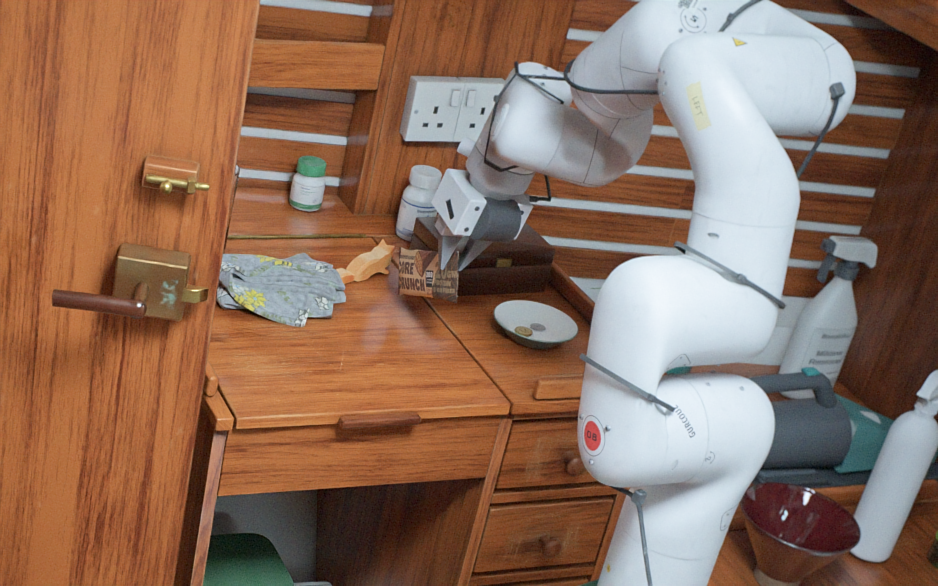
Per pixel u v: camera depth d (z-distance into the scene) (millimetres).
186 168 1463
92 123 1466
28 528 1703
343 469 1870
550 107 1667
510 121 1657
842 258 2500
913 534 2174
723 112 1288
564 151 1667
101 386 1609
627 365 1324
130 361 1592
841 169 2416
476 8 2171
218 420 1758
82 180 1495
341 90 2258
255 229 2196
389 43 2158
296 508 2490
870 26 2304
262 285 1995
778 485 2034
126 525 1695
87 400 1618
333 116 2278
